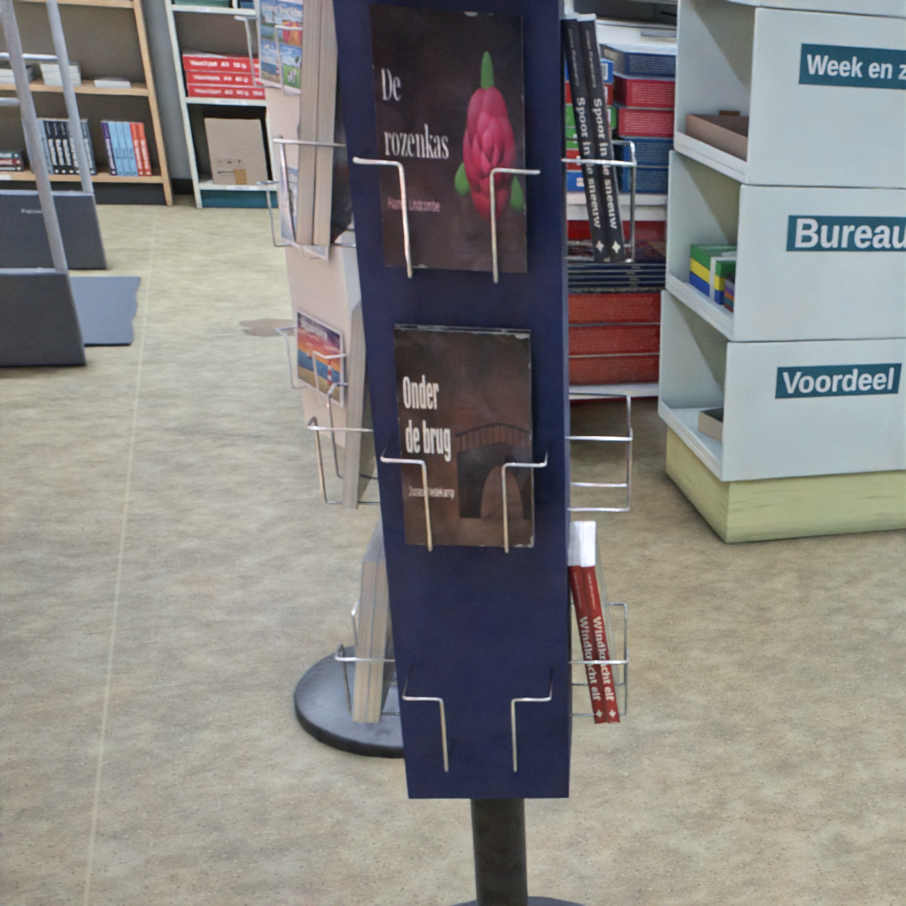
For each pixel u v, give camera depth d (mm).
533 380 1083
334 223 1042
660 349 3053
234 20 5638
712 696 2268
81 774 1919
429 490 1077
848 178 2528
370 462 1203
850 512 2945
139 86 5487
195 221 5416
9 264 4458
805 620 2561
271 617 2397
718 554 2812
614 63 2838
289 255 1805
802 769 2085
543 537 1160
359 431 1103
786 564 2793
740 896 1789
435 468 1070
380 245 1013
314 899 1714
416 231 978
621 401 3712
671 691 2272
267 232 5338
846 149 2497
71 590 2429
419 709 1238
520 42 937
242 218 5546
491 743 1268
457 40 931
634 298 3074
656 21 5985
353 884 1747
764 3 2304
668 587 2645
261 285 4559
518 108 954
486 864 1414
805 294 2620
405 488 1074
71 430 3163
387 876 1767
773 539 2905
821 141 2471
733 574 2726
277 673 2220
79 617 2339
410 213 973
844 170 2517
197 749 2000
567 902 1713
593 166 1026
